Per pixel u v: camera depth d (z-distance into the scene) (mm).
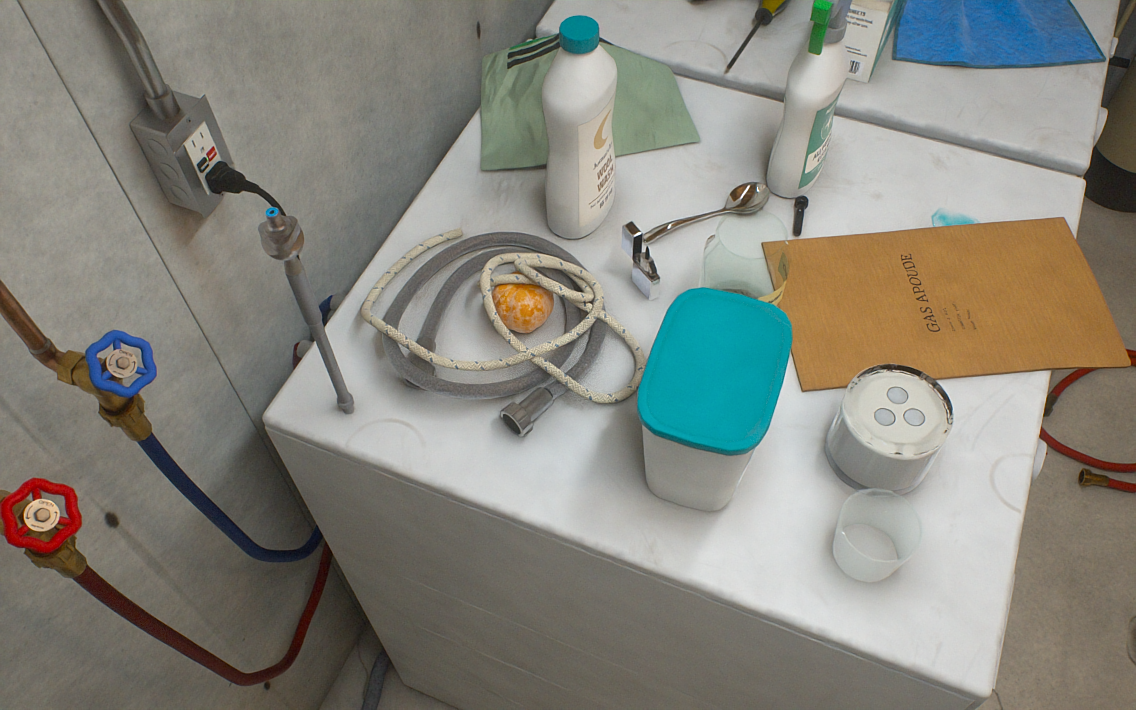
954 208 1163
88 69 832
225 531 1078
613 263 1128
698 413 836
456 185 1205
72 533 696
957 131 1239
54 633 1031
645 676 1183
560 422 1008
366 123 1292
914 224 1150
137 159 920
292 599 1556
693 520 941
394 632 1524
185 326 1071
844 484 959
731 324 889
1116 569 1938
